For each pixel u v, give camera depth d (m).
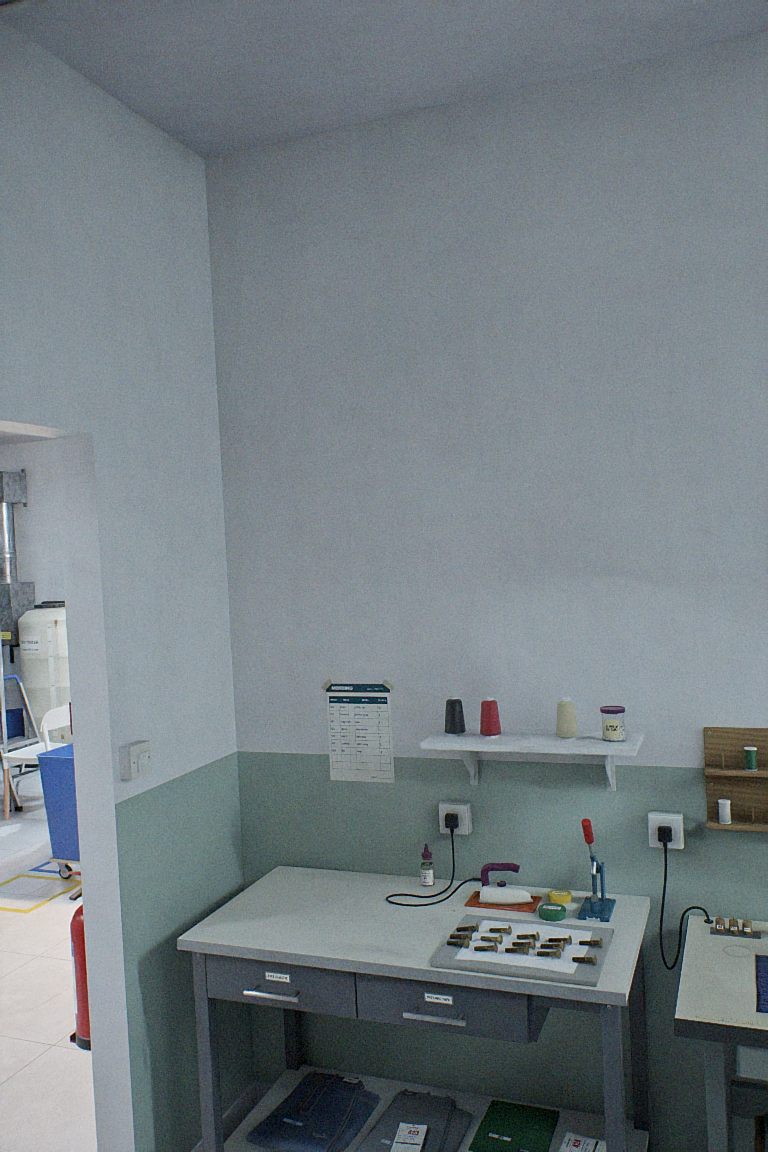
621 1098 2.026
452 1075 2.752
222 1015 2.832
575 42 2.345
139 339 2.568
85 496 2.385
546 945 2.183
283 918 2.482
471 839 2.700
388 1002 2.213
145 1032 2.475
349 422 2.784
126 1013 2.406
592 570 2.544
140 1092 2.446
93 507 2.378
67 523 2.409
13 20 2.129
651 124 2.441
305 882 2.745
